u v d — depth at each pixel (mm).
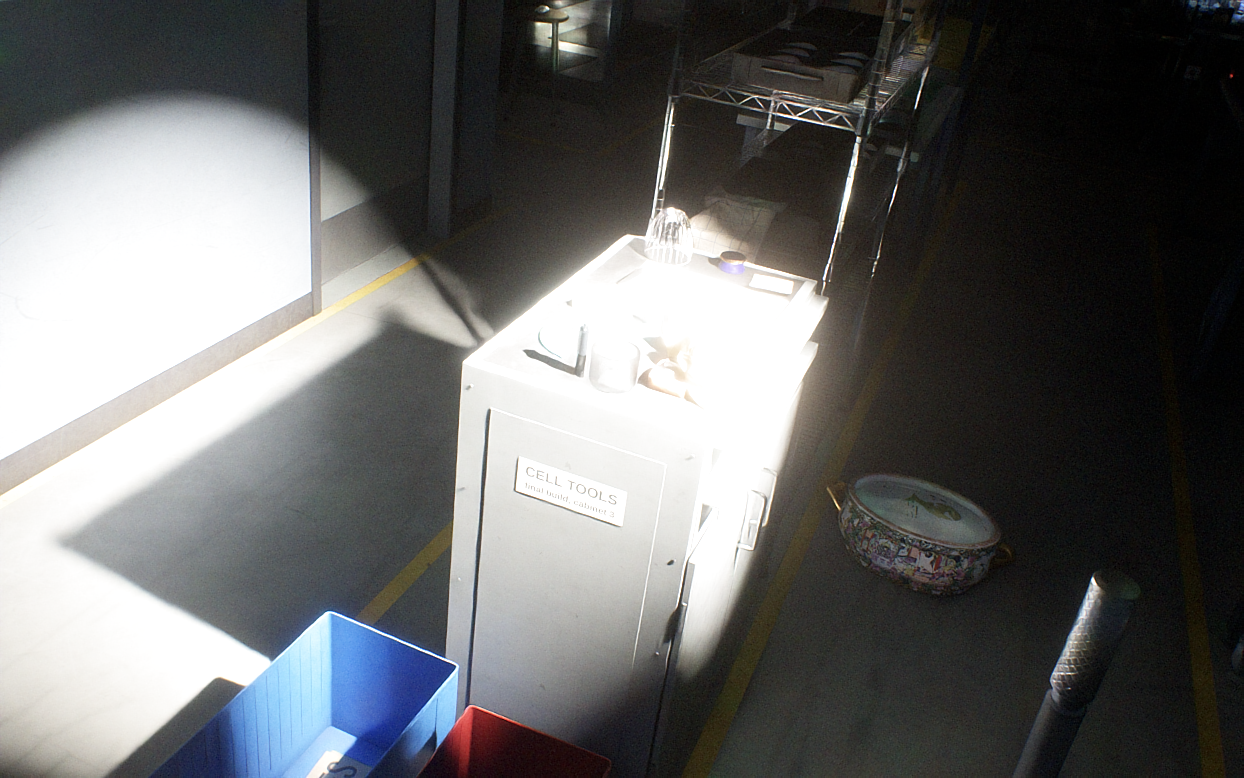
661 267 2282
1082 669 1551
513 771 1985
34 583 2561
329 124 3909
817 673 2595
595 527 1853
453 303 4174
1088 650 1537
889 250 5259
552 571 1932
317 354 3696
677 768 2292
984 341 4432
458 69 4401
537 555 1930
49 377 2879
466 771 2029
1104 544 3223
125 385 3153
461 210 4788
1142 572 3119
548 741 1918
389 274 4341
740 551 2243
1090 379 4227
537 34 8829
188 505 2888
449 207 4676
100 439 3108
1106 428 3879
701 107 7320
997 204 6133
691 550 1818
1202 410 4098
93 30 2697
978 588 2963
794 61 2534
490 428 1855
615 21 6412
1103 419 3939
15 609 2479
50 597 2526
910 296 4767
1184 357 4522
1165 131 7502
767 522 2219
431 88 4477
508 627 2031
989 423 3811
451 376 3667
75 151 2750
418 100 4425
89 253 2887
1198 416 4049
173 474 3001
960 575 2835
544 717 2091
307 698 2150
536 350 1890
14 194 2618
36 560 2631
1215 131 5255
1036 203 6238
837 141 3276
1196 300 5135
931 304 4716
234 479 3013
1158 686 2694
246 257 3502
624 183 5701
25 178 2634
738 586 2370
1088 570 3097
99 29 2713
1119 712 2596
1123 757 2467
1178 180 7061
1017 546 3162
